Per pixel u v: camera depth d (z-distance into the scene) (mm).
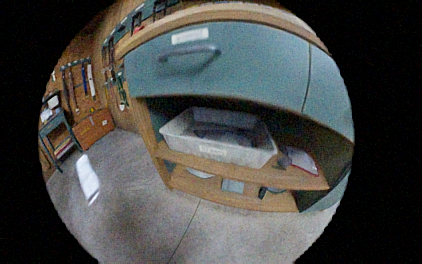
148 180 717
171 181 598
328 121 73
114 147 1081
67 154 775
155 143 425
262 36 74
